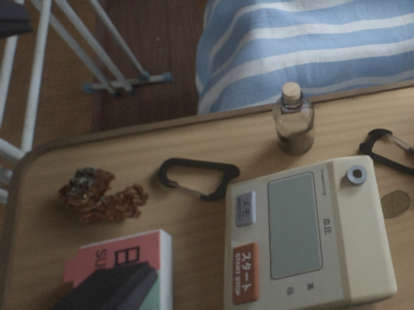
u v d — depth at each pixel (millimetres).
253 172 357
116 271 75
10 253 283
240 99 708
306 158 375
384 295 258
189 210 328
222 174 350
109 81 1215
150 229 314
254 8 758
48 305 274
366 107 422
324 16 798
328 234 276
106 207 303
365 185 298
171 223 319
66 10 874
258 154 368
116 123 1142
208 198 329
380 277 262
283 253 276
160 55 1304
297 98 301
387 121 416
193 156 355
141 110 1183
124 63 1261
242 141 372
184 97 1233
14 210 299
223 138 370
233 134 374
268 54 702
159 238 285
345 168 303
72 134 1100
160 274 273
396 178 381
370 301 258
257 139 376
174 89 1242
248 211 295
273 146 375
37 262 287
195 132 368
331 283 259
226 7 777
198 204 332
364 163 308
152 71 1264
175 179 340
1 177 556
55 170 325
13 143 1057
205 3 975
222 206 335
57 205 311
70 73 1206
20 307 271
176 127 367
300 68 723
